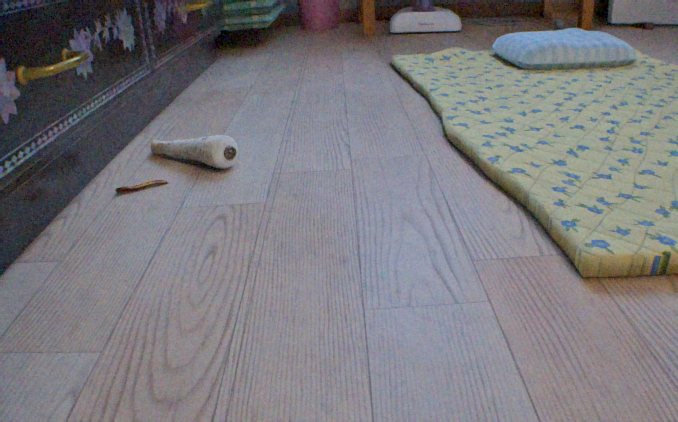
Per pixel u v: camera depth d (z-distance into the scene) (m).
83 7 0.679
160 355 0.422
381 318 0.452
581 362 0.386
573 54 1.217
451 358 0.402
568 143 0.770
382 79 1.259
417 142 0.843
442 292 0.480
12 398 0.379
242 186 0.725
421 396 0.369
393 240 0.570
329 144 0.857
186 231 0.615
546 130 0.828
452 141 0.818
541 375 0.378
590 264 0.475
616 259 0.471
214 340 0.437
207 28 1.384
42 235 0.628
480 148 0.738
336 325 0.447
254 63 1.556
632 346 0.396
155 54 0.973
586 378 0.371
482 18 2.293
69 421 0.359
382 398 0.370
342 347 0.422
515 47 1.254
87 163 0.768
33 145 0.556
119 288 0.514
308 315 0.462
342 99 1.109
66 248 0.594
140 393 0.384
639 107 0.932
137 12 0.882
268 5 1.728
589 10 1.879
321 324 0.449
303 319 0.457
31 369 0.409
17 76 0.525
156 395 0.382
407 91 1.142
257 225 0.619
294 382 0.389
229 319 0.462
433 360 0.402
